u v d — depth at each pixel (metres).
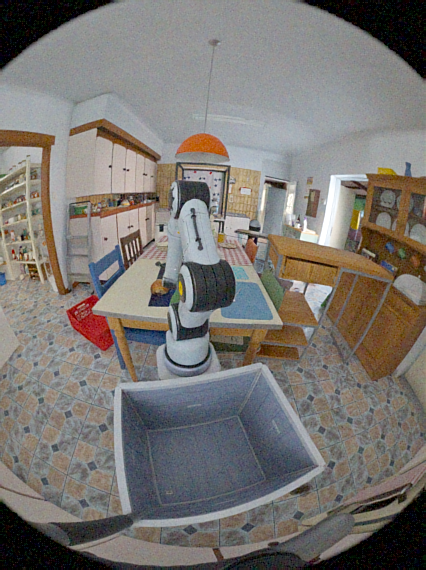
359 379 1.190
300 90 1.012
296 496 0.449
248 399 0.751
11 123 0.436
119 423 0.393
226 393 0.684
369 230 1.645
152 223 4.293
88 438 0.705
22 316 1.505
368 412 0.860
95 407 0.923
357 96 0.650
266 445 0.559
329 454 0.661
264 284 1.106
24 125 0.616
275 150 3.678
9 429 0.427
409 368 0.999
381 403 0.887
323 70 0.532
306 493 0.449
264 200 5.841
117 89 1.119
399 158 0.908
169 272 0.734
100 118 1.323
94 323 1.671
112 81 0.918
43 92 0.519
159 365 0.674
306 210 3.298
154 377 1.256
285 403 0.495
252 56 0.642
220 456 0.635
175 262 0.686
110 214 2.246
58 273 1.906
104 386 1.095
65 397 0.906
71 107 1.100
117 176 2.296
